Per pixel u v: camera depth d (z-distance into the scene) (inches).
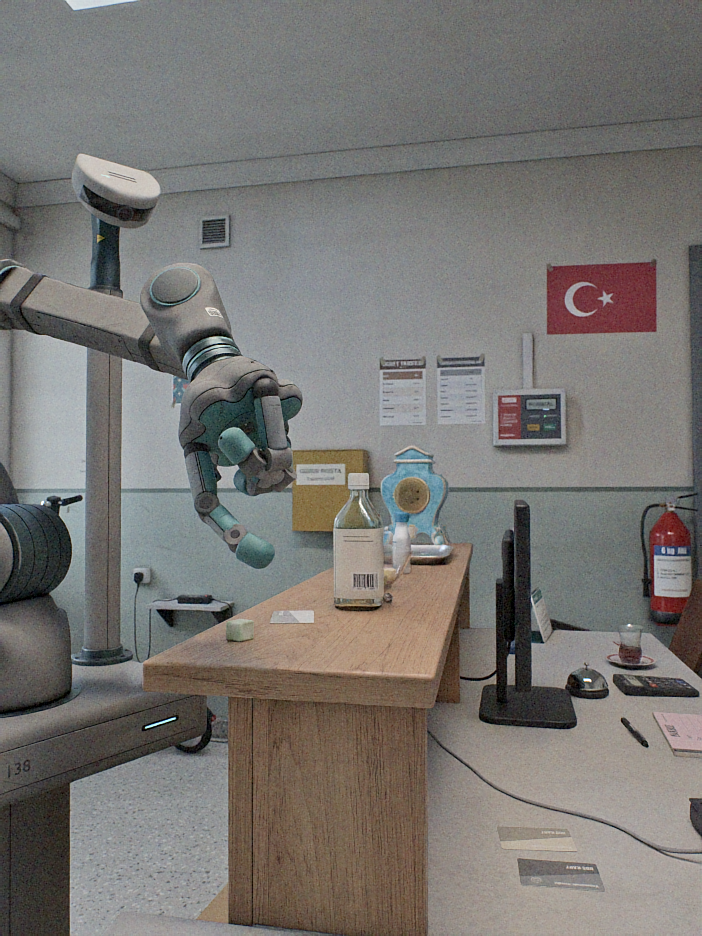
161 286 27.95
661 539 110.00
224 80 103.32
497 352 121.83
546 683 58.67
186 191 134.18
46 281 33.58
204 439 25.37
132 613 133.71
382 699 24.65
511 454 120.84
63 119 113.91
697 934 25.37
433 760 42.09
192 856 87.30
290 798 25.99
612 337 118.16
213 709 129.95
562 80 103.47
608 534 117.32
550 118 114.21
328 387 127.55
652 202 117.55
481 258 122.86
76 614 136.01
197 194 133.75
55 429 138.14
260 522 129.27
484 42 94.59
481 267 122.81
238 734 26.46
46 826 33.02
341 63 99.29
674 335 116.24
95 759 32.19
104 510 41.27
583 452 118.52
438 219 124.55
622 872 29.59
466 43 94.81
